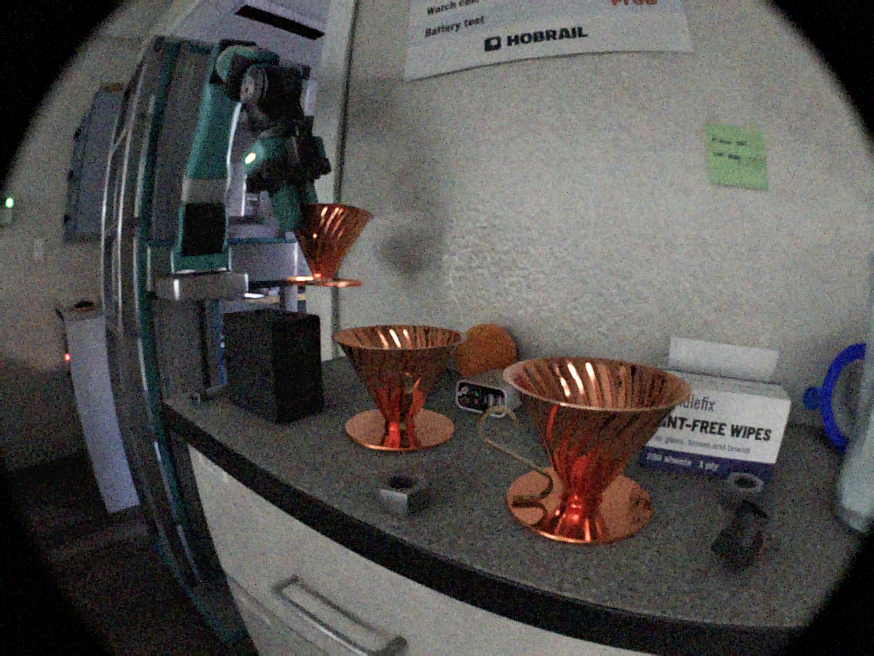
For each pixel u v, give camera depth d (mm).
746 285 387
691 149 395
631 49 399
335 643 339
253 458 309
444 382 547
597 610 163
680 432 290
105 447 1307
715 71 351
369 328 418
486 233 552
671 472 294
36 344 1323
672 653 142
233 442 333
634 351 471
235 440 337
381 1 582
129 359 780
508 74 496
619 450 217
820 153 299
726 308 404
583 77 445
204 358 947
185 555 898
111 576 935
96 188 1161
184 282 683
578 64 444
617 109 432
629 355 475
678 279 431
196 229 711
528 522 238
